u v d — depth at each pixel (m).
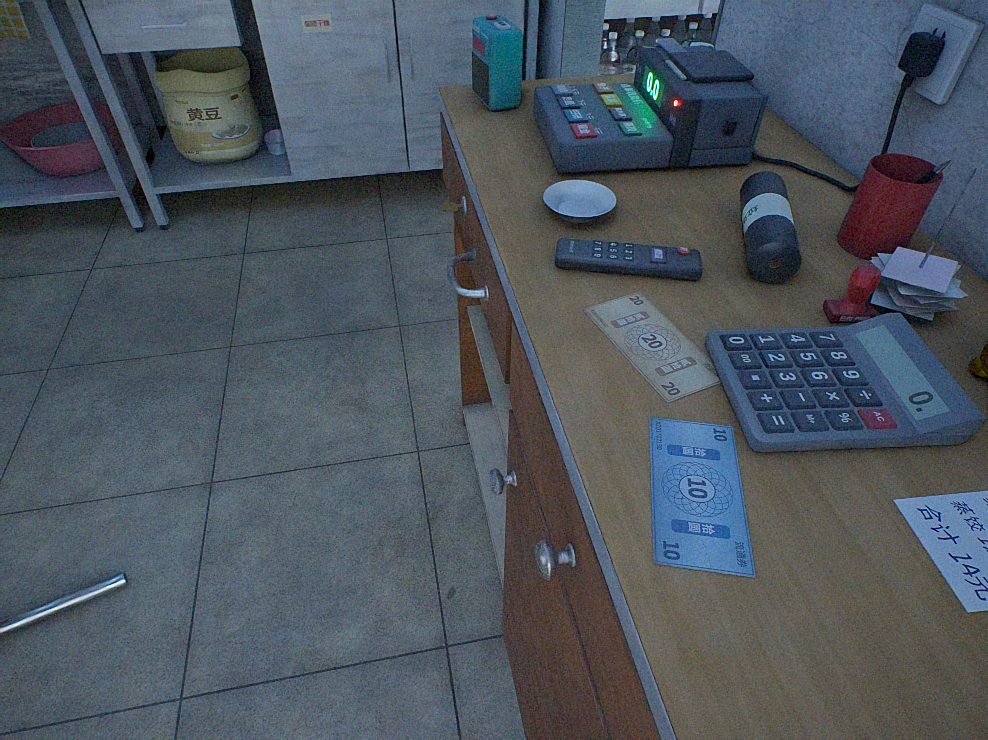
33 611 1.283
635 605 0.432
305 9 1.954
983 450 0.530
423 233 2.351
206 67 2.354
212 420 1.691
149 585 1.356
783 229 0.677
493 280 0.783
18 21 1.809
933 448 0.531
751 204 0.734
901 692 0.393
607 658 0.493
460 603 1.331
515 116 1.010
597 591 0.495
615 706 0.488
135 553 1.410
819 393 0.552
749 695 0.391
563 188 0.813
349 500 1.512
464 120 0.998
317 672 1.230
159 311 2.017
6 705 1.185
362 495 1.523
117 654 1.252
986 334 0.636
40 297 2.066
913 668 0.403
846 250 0.740
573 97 0.928
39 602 1.328
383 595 1.343
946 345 0.624
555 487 0.594
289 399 1.747
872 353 0.589
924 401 0.539
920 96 0.760
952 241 0.743
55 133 2.383
